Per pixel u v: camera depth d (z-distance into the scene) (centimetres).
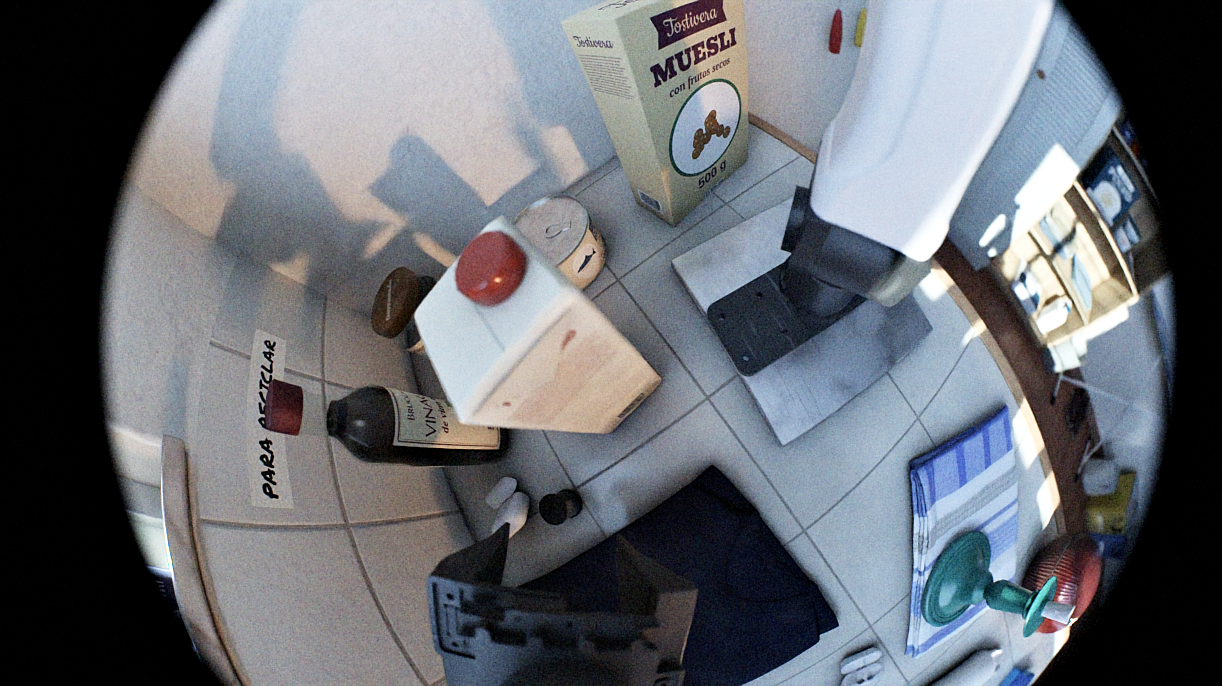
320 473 15.3
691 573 20.8
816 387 22.9
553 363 12.4
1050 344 55.5
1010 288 76.1
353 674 5.4
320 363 21.1
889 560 17.1
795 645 15.6
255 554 5.3
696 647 18.1
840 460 21.7
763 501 22.5
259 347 13.6
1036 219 45.2
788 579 19.0
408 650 10.9
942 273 22.8
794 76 39.5
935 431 19.4
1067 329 43.8
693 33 15.3
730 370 26.6
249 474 8.2
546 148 32.1
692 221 32.2
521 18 17.5
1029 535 9.6
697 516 22.0
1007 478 13.3
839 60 38.9
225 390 8.5
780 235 27.6
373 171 20.8
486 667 6.4
